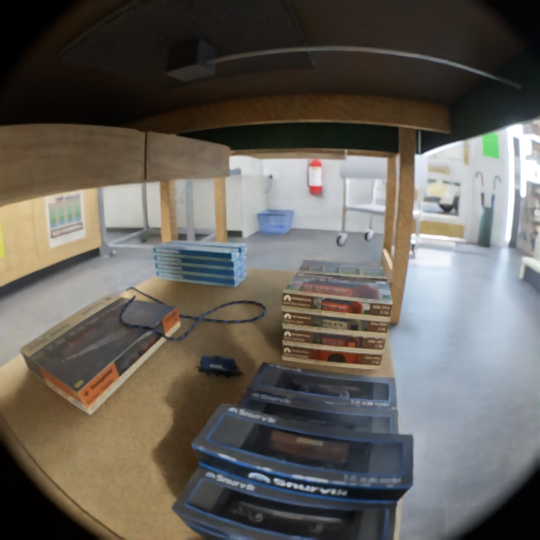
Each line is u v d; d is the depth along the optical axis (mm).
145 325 581
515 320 996
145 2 172
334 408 327
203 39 312
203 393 465
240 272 1033
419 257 2136
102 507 174
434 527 242
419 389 698
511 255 2270
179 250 991
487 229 2518
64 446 253
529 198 2175
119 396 417
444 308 1215
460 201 2795
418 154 995
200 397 453
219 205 1838
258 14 251
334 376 394
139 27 229
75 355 427
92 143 428
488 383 644
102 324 562
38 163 308
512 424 437
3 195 244
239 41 333
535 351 717
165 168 690
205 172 905
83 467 231
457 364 781
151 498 224
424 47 303
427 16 206
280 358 586
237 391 478
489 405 550
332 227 3241
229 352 603
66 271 1683
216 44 336
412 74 436
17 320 899
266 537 144
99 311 624
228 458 206
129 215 3067
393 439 218
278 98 703
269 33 310
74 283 1464
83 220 1859
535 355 693
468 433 479
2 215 1044
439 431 519
